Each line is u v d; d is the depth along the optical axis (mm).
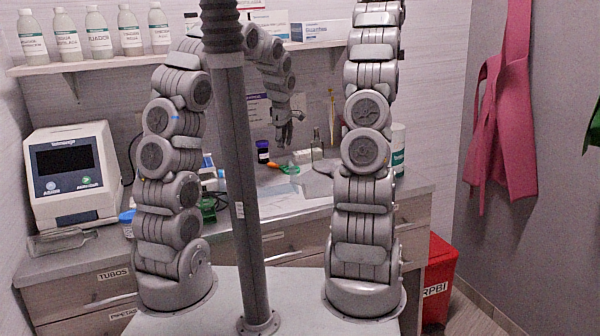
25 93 1250
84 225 1117
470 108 1805
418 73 1713
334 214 791
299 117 1284
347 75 793
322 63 1551
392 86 773
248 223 691
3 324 881
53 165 1083
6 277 932
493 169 1689
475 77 1743
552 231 1504
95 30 1161
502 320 1835
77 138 1111
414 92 1737
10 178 1050
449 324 1890
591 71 1265
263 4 1319
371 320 787
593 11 1228
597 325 1395
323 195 1234
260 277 738
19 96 1217
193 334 782
